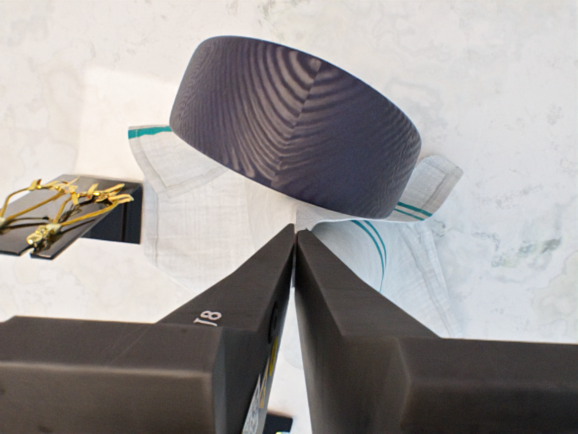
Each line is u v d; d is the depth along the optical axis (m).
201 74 0.156
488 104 0.300
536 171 0.307
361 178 0.150
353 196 0.152
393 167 0.161
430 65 0.295
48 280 0.320
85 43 0.293
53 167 0.307
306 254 0.091
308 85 0.135
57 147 0.304
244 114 0.140
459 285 0.321
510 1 0.289
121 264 0.318
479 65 0.295
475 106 0.300
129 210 0.308
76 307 0.323
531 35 0.292
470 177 0.308
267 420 0.328
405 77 0.297
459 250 0.316
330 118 0.138
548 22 0.291
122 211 0.308
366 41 0.293
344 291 0.074
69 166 0.306
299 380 0.333
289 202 0.135
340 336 0.061
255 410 0.068
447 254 0.317
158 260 0.302
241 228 0.312
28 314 0.324
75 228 0.223
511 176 0.308
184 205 0.310
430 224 0.313
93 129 0.302
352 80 0.138
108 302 0.323
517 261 0.318
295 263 0.105
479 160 0.306
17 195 0.310
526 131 0.303
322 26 0.291
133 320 0.325
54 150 0.305
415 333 0.062
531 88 0.298
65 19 0.291
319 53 0.294
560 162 0.306
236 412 0.052
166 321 0.061
